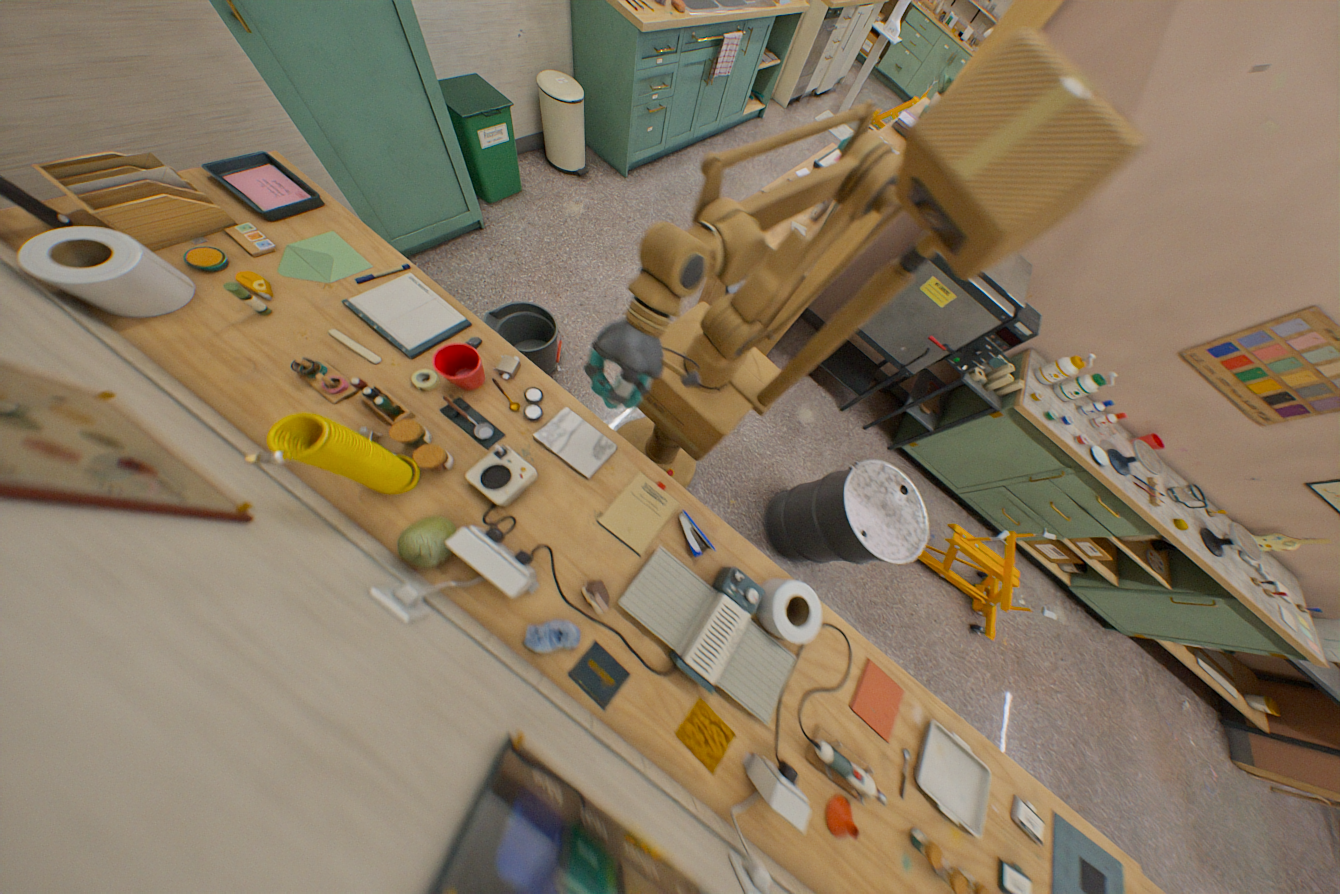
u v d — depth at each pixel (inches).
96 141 32.00
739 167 131.60
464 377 32.07
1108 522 78.03
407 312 35.71
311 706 12.39
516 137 92.75
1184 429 74.93
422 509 30.24
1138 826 82.44
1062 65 12.09
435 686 18.21
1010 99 12.67
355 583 21.32
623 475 37.29
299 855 8.74
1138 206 57.46
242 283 31.50
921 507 59.23
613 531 34.66
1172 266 59.89
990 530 103.36
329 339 32.75
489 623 28.86
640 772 26.23
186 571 13.57
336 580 20.17
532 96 88.91
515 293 79.95
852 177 21.11
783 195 18.41
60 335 22.04
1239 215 52.60
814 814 31.53
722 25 96.64
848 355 98.63
